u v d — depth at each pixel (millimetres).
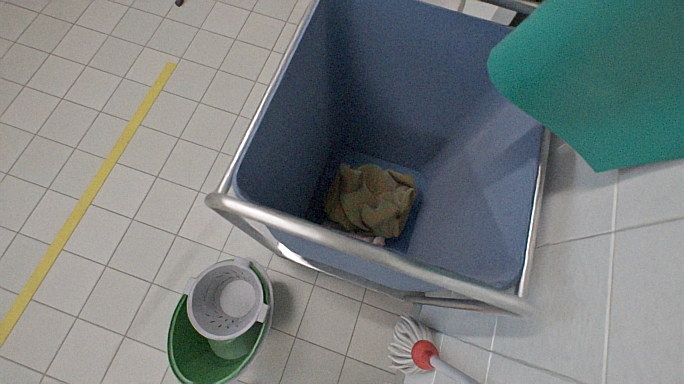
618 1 258
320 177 1166
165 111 1400
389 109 919
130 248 1210
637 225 377
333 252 630
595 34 286
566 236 489
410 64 730
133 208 1259
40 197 1260
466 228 677
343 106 983
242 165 471
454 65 690
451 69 703
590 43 294
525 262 447
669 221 341
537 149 497
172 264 1197
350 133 1128
